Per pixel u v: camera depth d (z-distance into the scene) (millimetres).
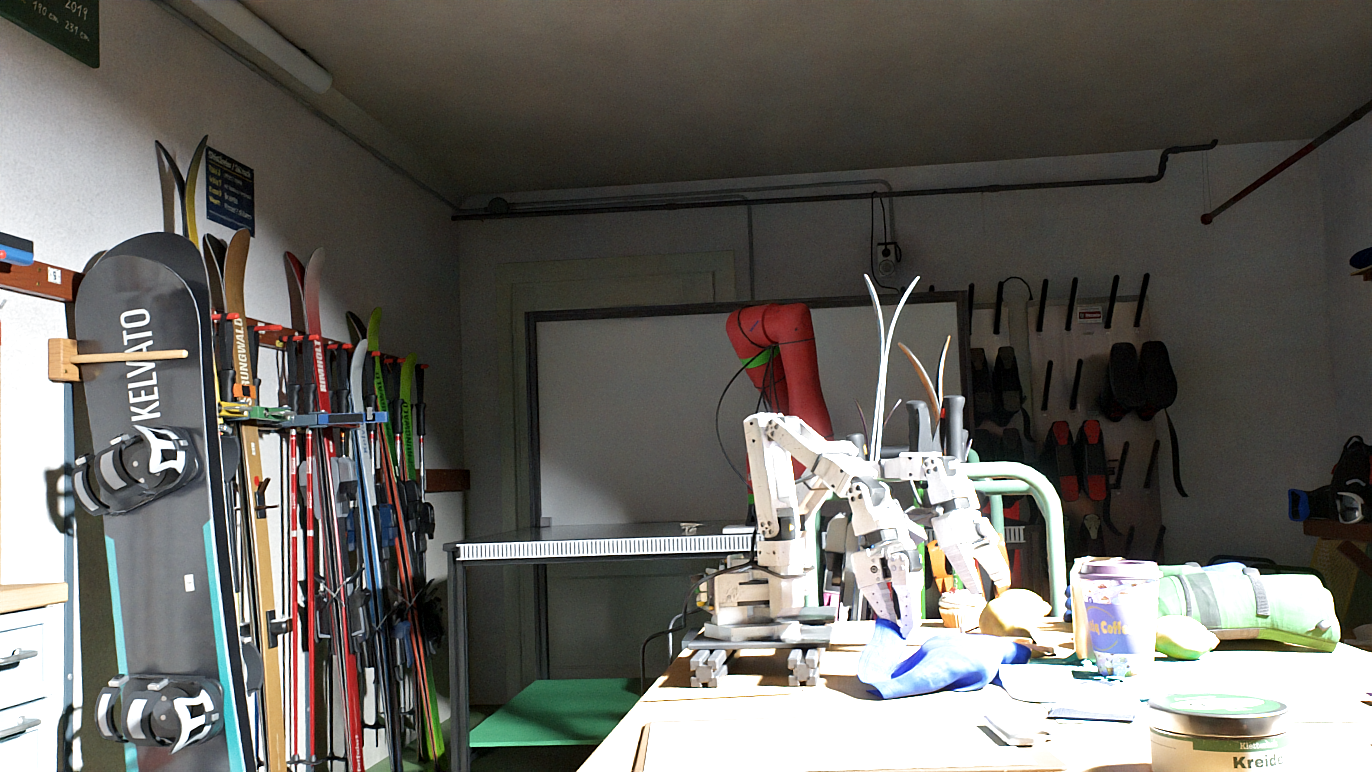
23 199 2823
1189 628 1450
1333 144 5474
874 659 1351
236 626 2890
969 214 5802
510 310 6010
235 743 2815
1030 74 4557
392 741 4261
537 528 4871
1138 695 1209
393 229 5181
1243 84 4791
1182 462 5622
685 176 5876
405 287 5293
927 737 1068
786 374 3750
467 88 4474
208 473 2863
